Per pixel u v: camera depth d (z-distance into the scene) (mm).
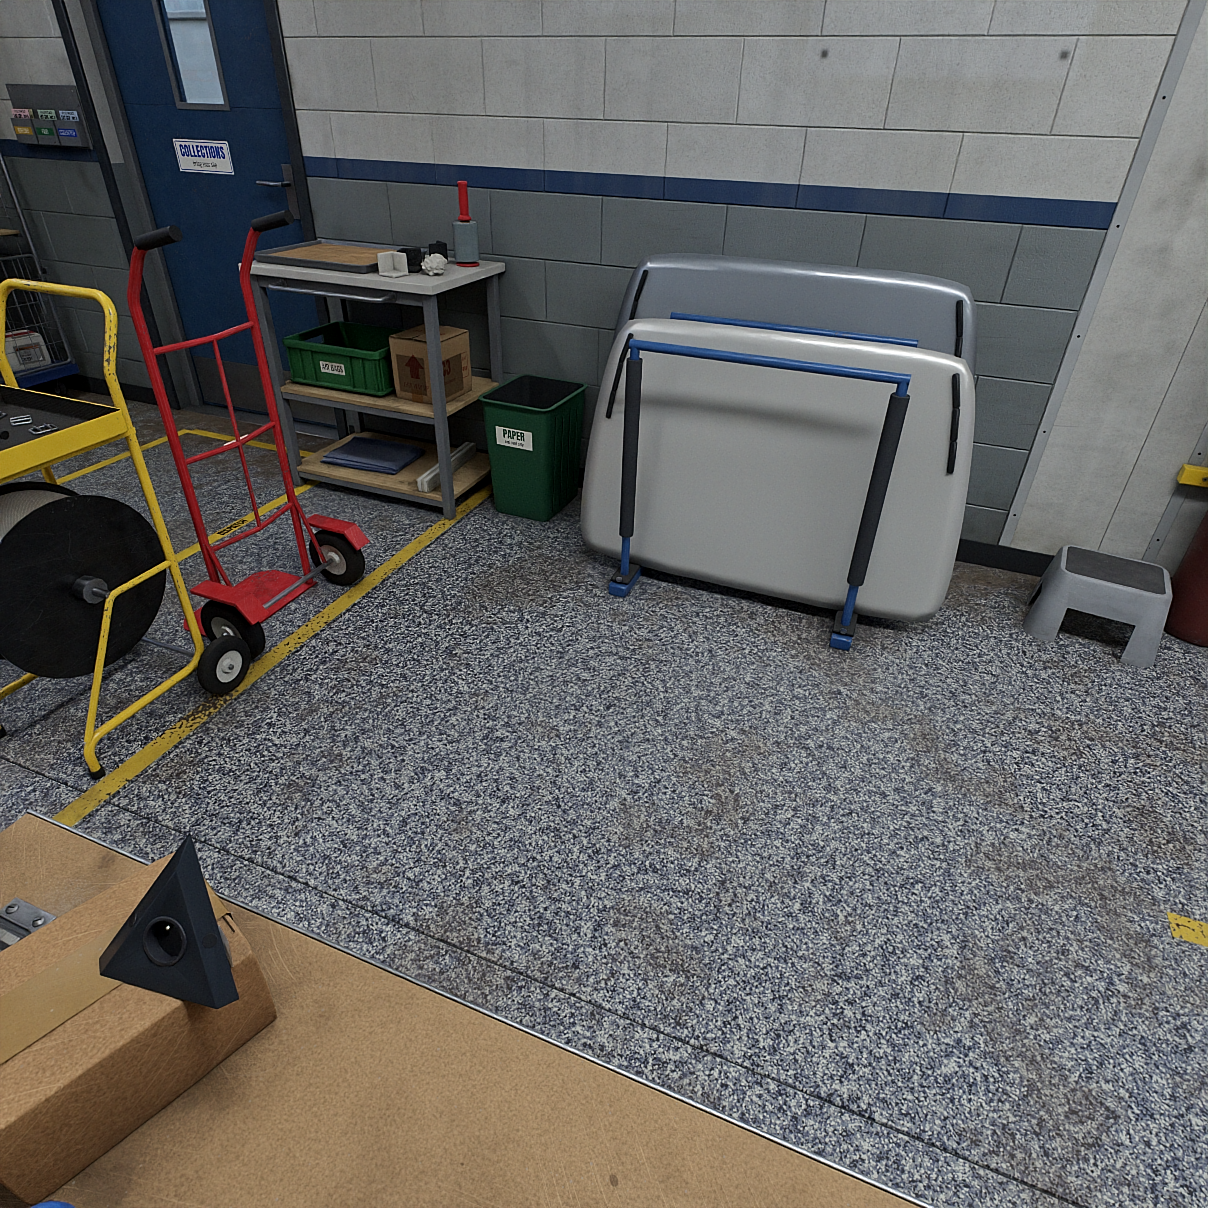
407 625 2332
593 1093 542
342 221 3010
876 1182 501
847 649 2269
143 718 1955
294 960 620
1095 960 1455
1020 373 2387
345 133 2824
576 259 2735
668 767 1855
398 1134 517
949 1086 1259
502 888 1556
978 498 2625
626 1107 535
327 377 2888
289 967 615
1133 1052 1312
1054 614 2310
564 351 2931
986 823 1731
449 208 2818
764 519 2313
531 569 2632
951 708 2066
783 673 2177
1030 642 2337
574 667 2177
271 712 1986
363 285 2531
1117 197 2086
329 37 2675
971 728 2000
